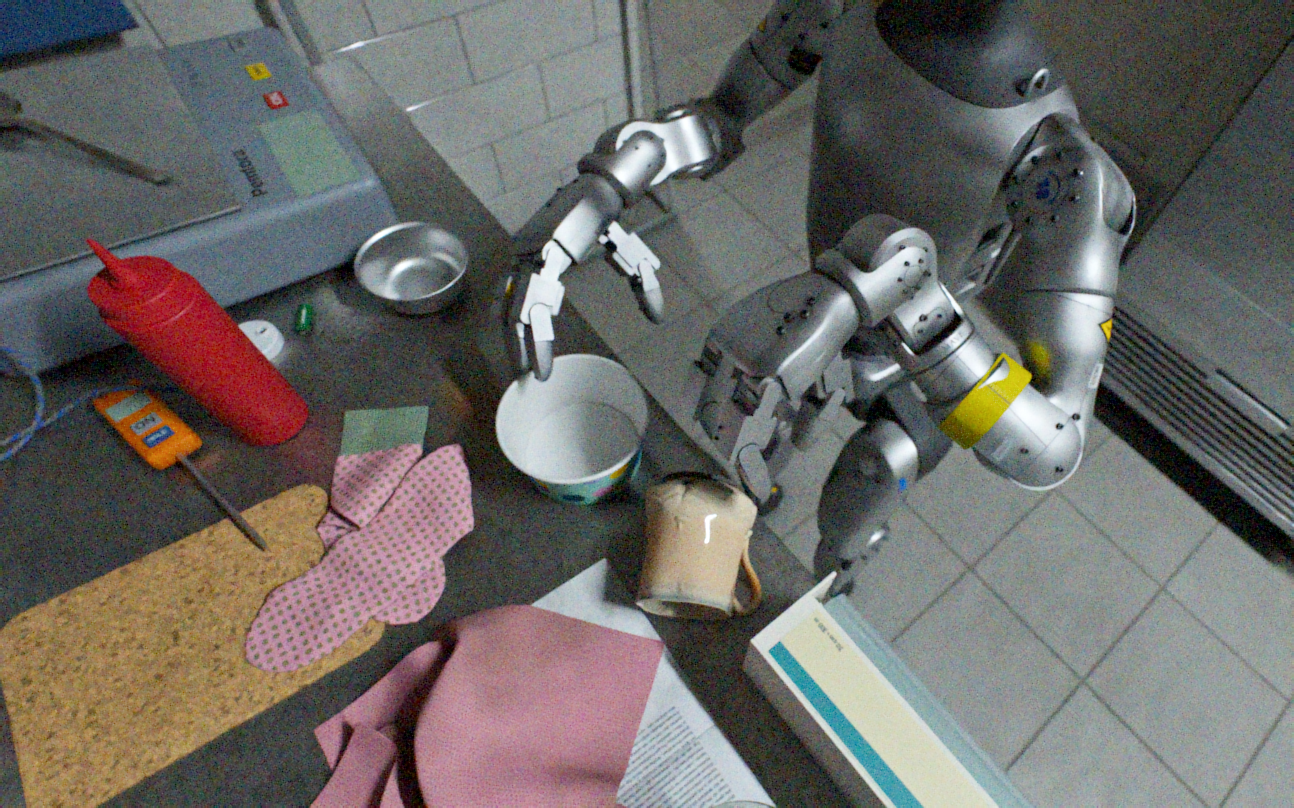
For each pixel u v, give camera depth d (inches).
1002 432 19.71
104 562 20.28
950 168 21.16
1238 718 55.33
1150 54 70.18
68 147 23.42
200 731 18.23
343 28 49.77
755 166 83.60
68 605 19.50
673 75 91.30
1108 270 19.75
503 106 62.23
